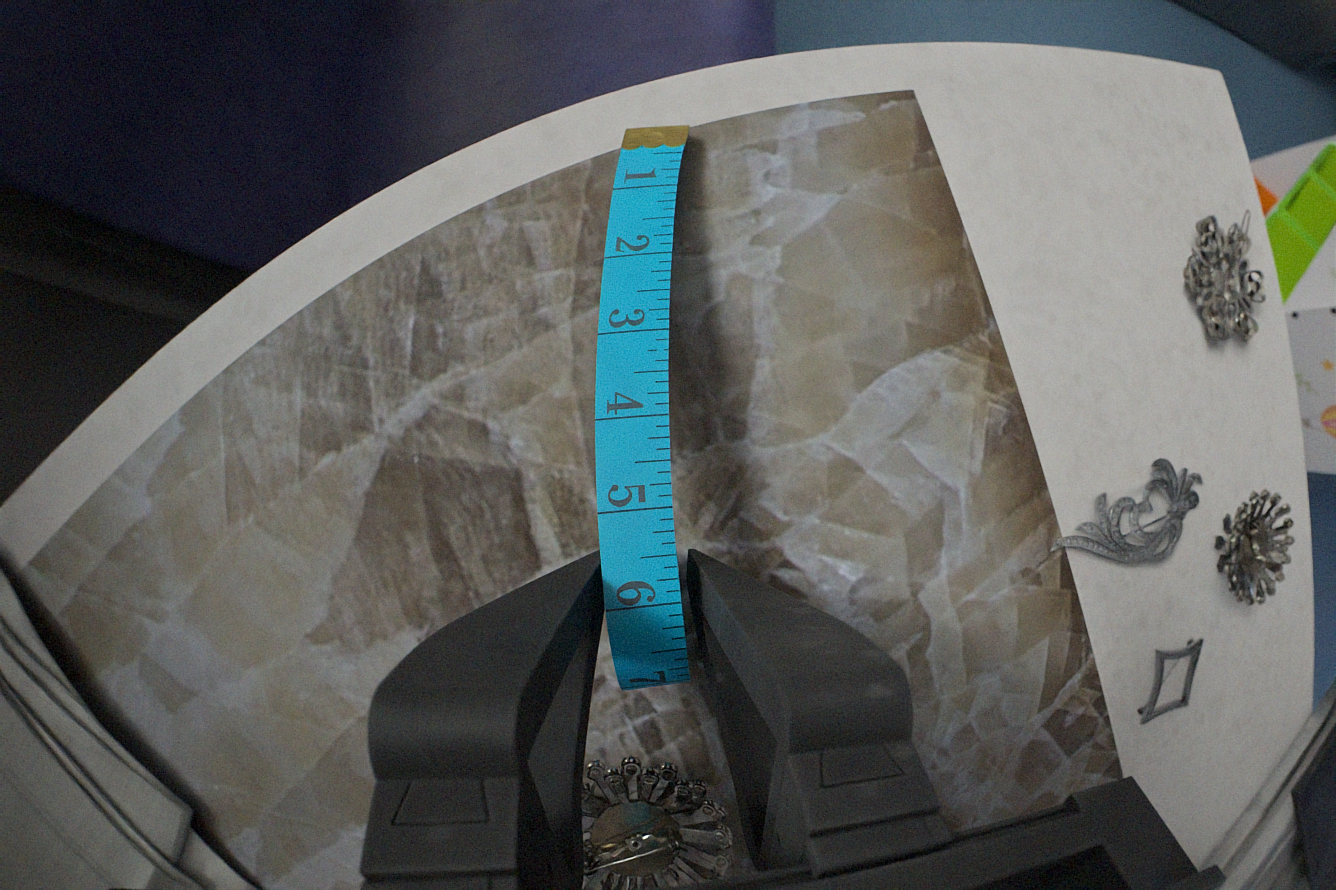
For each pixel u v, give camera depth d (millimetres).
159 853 51
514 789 52
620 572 101
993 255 152
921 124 128
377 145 226
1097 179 161
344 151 196
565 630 77
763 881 61
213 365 53
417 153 261
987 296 154
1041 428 177
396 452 88
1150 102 162
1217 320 192
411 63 214
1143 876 78
